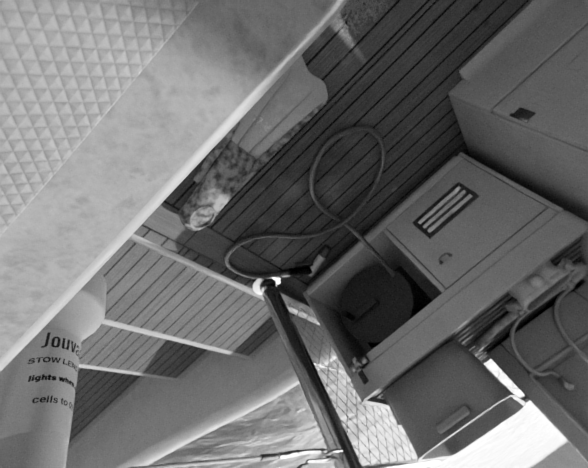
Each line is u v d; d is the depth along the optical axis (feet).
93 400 7.733
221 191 2.634
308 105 2.676
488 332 3.290
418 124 3.300
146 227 2.803
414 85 2.998
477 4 2.762
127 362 6.180
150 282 4.212
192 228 2.729
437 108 3.271
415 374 3.093
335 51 2.526
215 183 2.592
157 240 2.924
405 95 3.026
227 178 2.632
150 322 4.643
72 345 1.099
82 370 6.994
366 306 3.689
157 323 4.710
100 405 7.949
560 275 2.677
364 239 3.648
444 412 2.802
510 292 2.904
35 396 0.915
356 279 3.989
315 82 2.582
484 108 2.876
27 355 0.995
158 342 6.181
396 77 2.874
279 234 3.405
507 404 3.577
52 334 1.071
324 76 2.613
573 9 2.792
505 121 2.770
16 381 0.933
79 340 1.150
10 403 0.888
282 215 3.322
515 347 3.384
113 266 3.854
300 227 3.524
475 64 3.099
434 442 2.744
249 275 3.588
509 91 2.799
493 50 3.066
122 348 5.901
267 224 3.316
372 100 2.920
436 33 2.771
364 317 3.700
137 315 4.467
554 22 2.842
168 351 6.454
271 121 2.636
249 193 3.007
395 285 3.653
